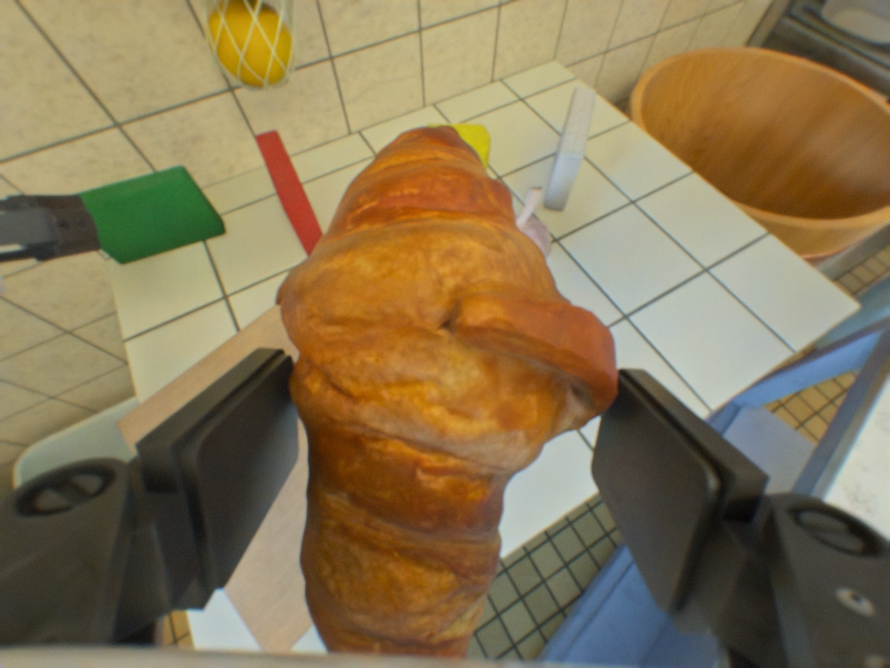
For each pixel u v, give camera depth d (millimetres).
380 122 466
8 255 174
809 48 651
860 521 51
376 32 387
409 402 64
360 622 69
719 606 56
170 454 54
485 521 74
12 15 263
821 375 495
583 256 374
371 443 70
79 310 456
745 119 671
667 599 65
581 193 411
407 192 81
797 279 361
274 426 83
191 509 59
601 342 69
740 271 365
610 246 379
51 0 266
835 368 476
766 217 448
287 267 369
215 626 244
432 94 473
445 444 67
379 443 70
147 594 53
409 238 70
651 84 586
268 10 291
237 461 68
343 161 434
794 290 355
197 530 60
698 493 59
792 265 368
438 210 81
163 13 299
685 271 366
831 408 835
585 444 295
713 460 59
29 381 498
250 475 73
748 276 363
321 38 366
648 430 74
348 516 72
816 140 618
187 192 333
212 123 375
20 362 470
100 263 426
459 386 63
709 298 352
